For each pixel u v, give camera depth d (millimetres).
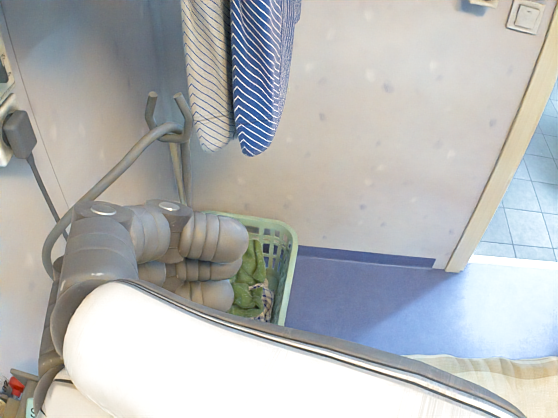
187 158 350
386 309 1519
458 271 1615
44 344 113
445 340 1440
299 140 1275
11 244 582
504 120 1129
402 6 946
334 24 1005
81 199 283
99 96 818
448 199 1372
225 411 69
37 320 664
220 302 205
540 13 879
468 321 1487
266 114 612
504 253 1686
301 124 1233
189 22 501
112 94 876
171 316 81
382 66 1071
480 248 1700
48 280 698
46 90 627
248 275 1352
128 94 961
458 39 983
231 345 76
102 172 882
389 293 1561
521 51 972
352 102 1161
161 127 297
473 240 1480
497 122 1138
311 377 71
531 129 1121
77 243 113
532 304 1529
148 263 174
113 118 900
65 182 732
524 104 1068
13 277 591
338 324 1479
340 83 1123
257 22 497
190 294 203
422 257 1594
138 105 1032
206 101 596
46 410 90
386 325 1478
